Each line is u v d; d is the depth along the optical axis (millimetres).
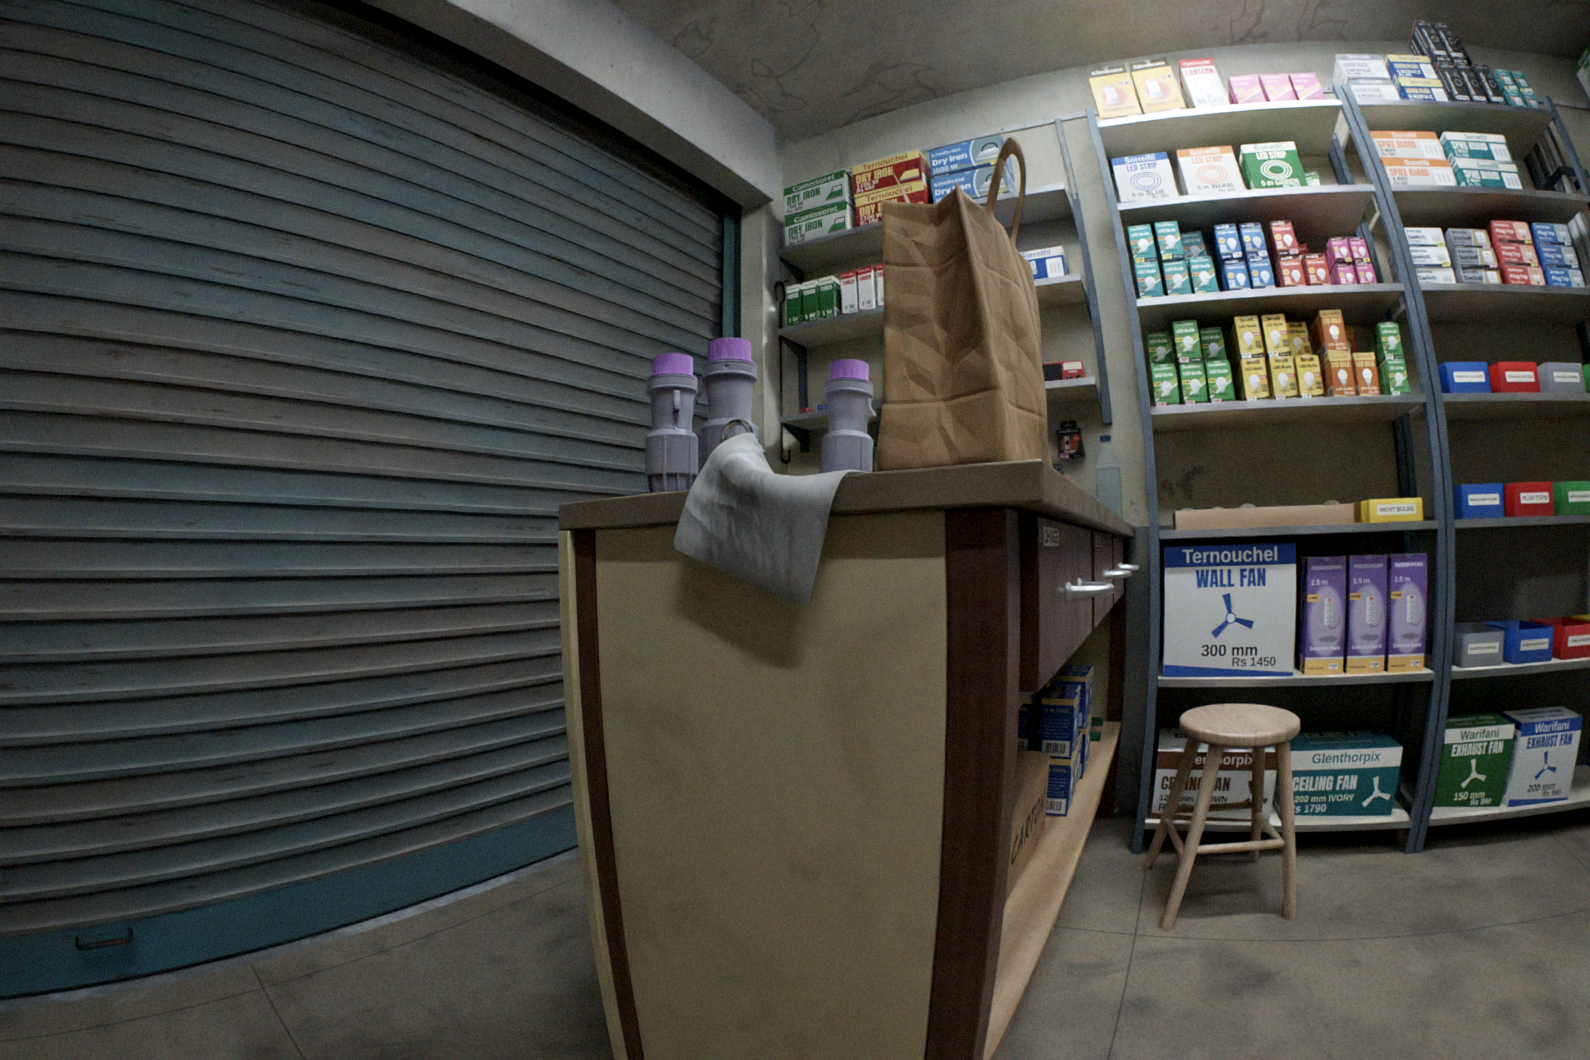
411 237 1290
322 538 1135
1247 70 1440
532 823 1553
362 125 1126
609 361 1881
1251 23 1312
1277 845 1016
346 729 1156
